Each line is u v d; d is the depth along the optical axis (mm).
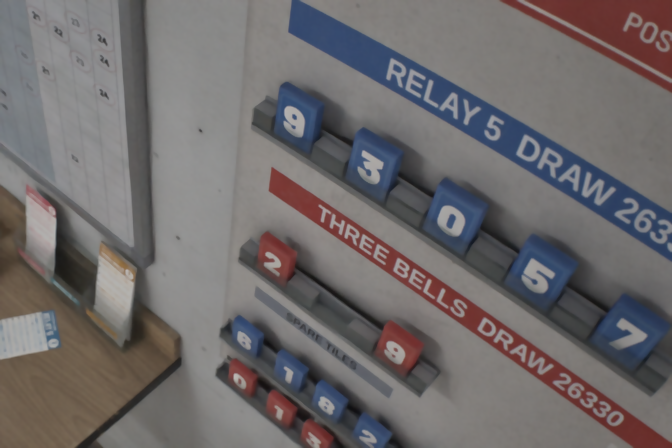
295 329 1013
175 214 1094
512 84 562
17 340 1404
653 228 532
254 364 1069
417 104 645
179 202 1066
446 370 822
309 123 710
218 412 1404
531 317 681
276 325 1044
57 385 1345
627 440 667
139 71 930
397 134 683
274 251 877
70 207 1303
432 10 578
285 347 1061
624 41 472
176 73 897
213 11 786
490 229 662
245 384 1139
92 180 1189
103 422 1299
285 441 1262
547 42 518
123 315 1347
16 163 1370
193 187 1016
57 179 1286
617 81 493
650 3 443
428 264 750
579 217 581
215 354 1266
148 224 1155
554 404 720
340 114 724
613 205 549
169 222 1121
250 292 1045
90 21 935
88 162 1163
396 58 633
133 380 1348
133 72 925
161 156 1031
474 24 557
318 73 714
